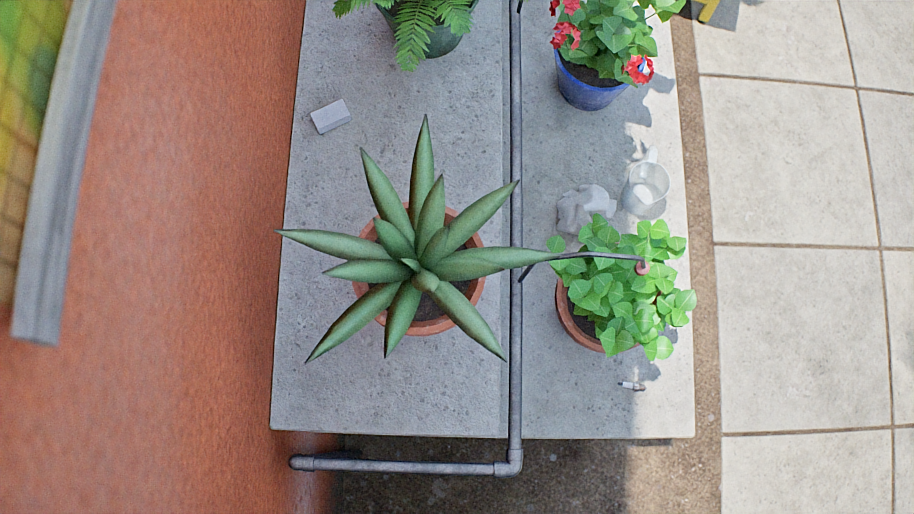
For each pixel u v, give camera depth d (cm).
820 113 216.6
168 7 68.5
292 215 121.6
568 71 144.8
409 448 194.7
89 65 47.4
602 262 113.2
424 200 95.0
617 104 158.3
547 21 163.5
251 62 99.2
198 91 78.8
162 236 70.3
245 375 100.6
